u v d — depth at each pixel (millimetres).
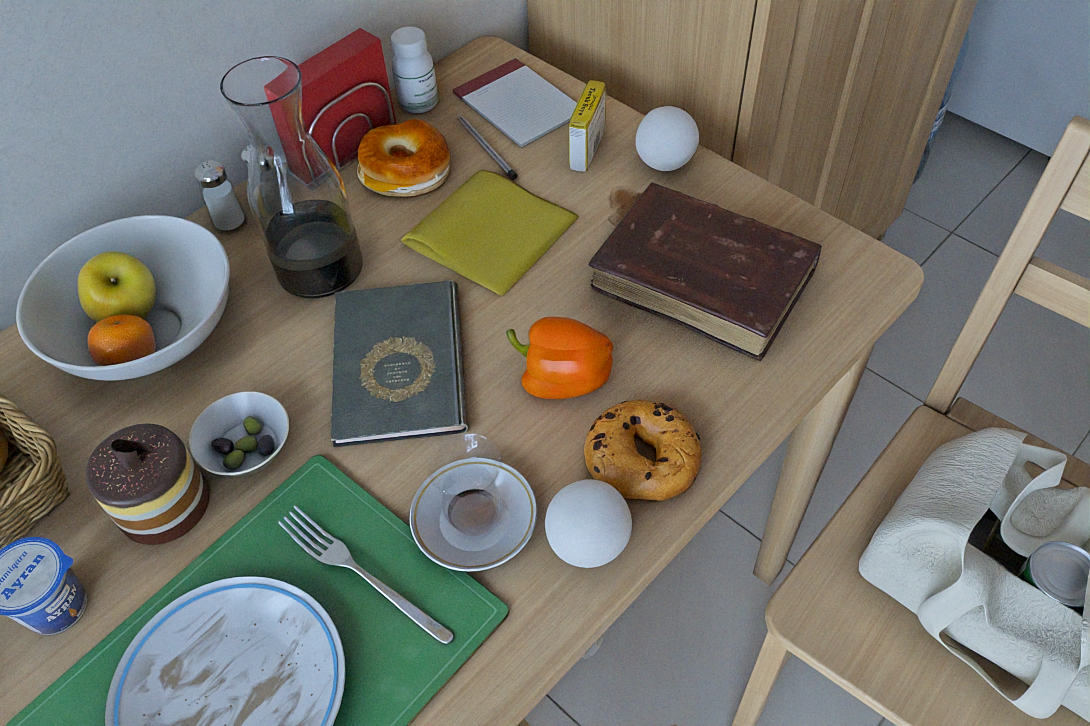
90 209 1054
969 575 984
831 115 1430
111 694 757
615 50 1318
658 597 1612
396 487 893
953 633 1045
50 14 908
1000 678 1052
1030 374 1868
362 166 1135
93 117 998
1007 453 1018
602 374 917
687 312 979
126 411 957
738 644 1557
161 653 784
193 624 799
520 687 774
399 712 758
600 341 909
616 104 1231
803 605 1112
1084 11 1951
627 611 1598
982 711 1031
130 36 980
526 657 789
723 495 877
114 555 859
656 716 1491
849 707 1489
